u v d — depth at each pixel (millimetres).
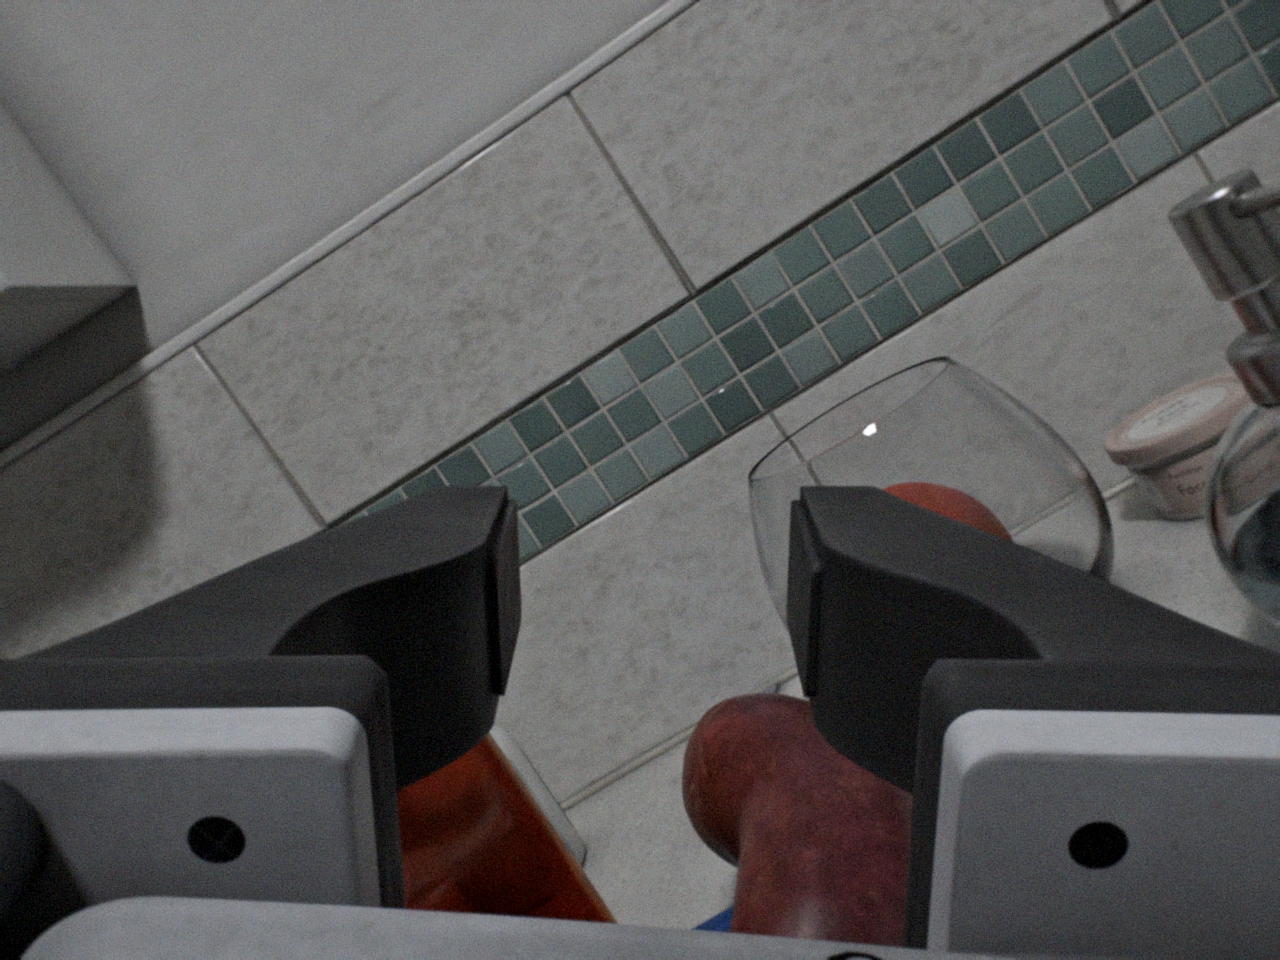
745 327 672
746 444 683
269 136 681
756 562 694
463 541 119
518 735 721
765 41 646
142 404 701
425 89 671
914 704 113
